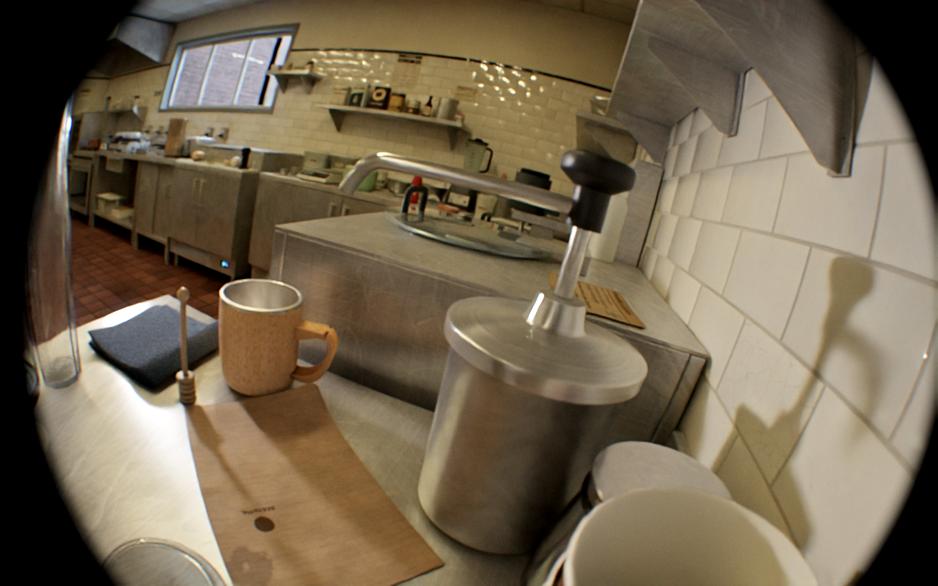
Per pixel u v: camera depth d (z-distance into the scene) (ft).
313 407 1.230
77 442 0.646
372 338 1.506
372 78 9.260
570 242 0.858
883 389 0.422
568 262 0.862
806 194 0.819
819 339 0.671
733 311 1.188
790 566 0.331
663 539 0.469
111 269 7.779
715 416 1.096
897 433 0.353
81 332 1.060
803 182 0.839
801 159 0.855
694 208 1.905
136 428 0.831
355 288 1.472
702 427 1.162
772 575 0.351
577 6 7.611
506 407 0.768
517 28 8.296
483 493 0.827
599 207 0.805
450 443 0.863
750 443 0.839
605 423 0.812
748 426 0.879
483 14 8.339
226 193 8.158
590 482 0.691
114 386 0.926
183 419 0.965
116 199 9.904
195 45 10.323
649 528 0.466
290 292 1.339
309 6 8.998
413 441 1.256
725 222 1.432
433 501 0.920
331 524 0.840
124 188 11.413
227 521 0.715
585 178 0.774
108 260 8.193
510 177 9.252
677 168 2.455
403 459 1.160
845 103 0.587
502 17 8.280
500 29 8.378
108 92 11.431
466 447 0.828
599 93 8.347
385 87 8.988
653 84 2.027
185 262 9.847
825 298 0.678
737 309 1.168
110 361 1.018
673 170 2.566
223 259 8.784
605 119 4.822
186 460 0.831
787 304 0.849
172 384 1.082
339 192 7.760
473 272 1.513
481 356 0.756
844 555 0.356
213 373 1.233
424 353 1.476
